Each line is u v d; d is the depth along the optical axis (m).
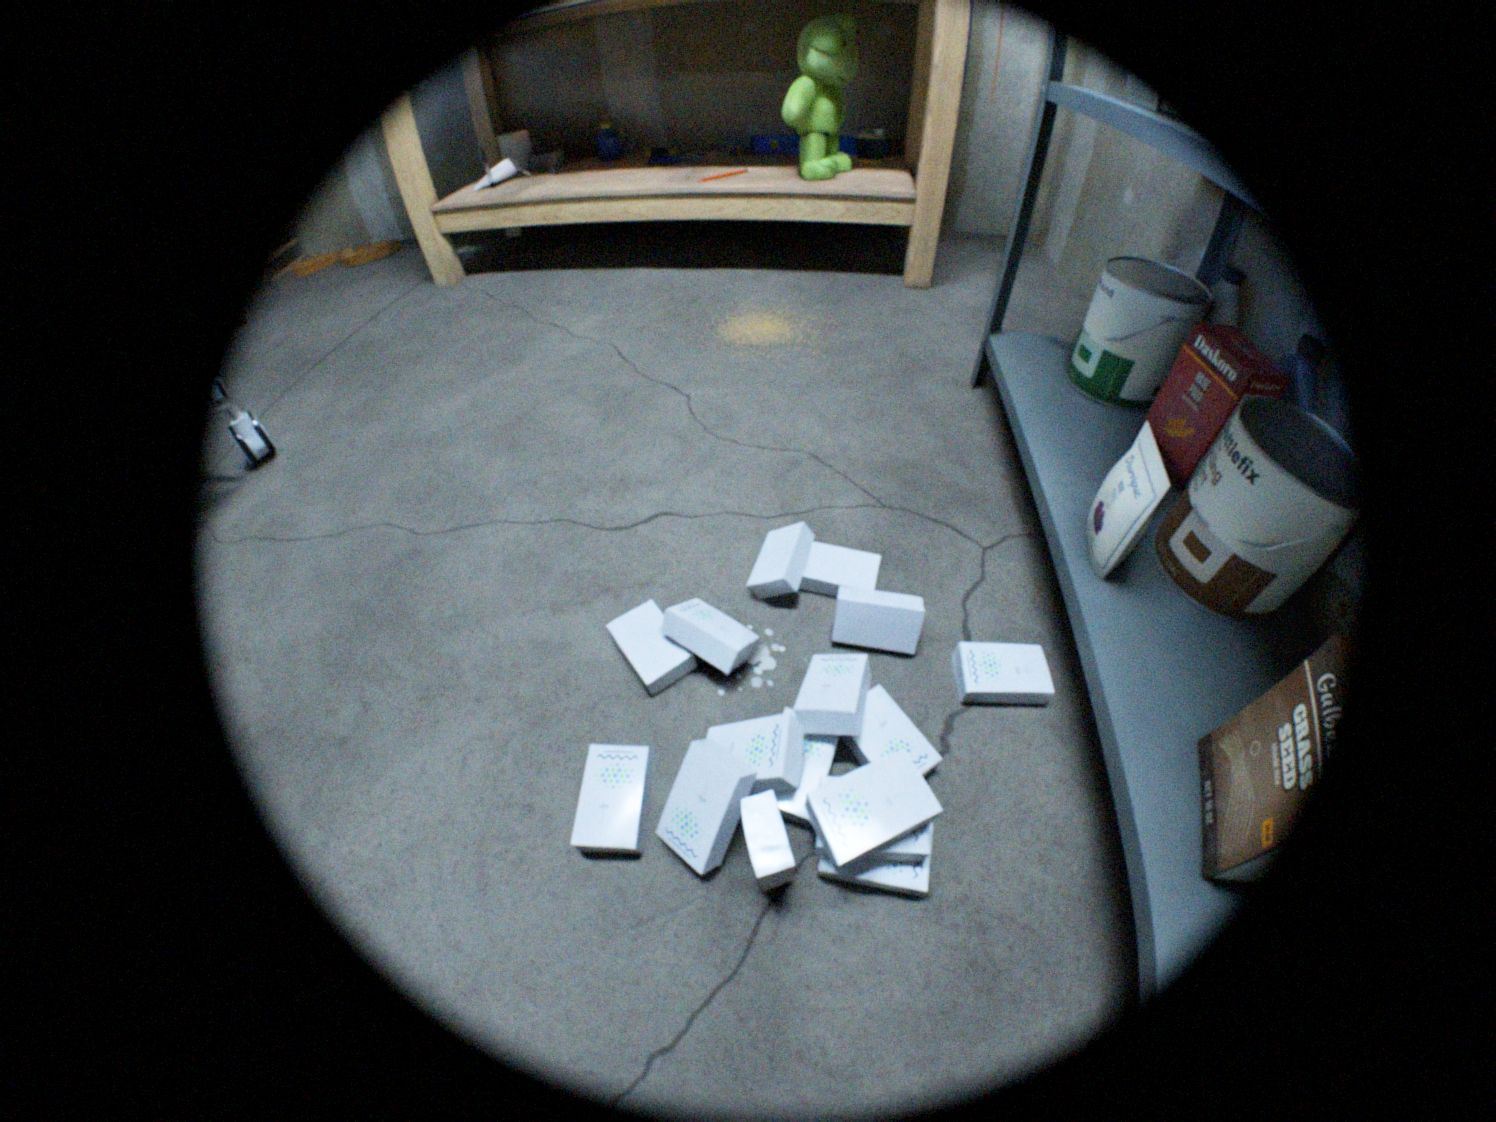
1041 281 1.443
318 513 0.827
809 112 1.183
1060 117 1.417
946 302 1.325
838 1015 0.402
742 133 1.585
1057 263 1.529
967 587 0.710
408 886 0.461
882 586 0.713
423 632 0.667
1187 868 0.366
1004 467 0.879
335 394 1.097
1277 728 0.333
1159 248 0.984
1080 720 0.579
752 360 1.124
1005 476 0.863
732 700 0.605
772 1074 0.370
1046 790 0.528
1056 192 1.523
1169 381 0.668
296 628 0.668
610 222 1.847
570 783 0.541
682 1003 0.409
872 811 0.432
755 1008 0.407
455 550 0.766
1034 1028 0.382
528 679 0.623
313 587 0.718
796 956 0.435
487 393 1.061
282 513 0.830
